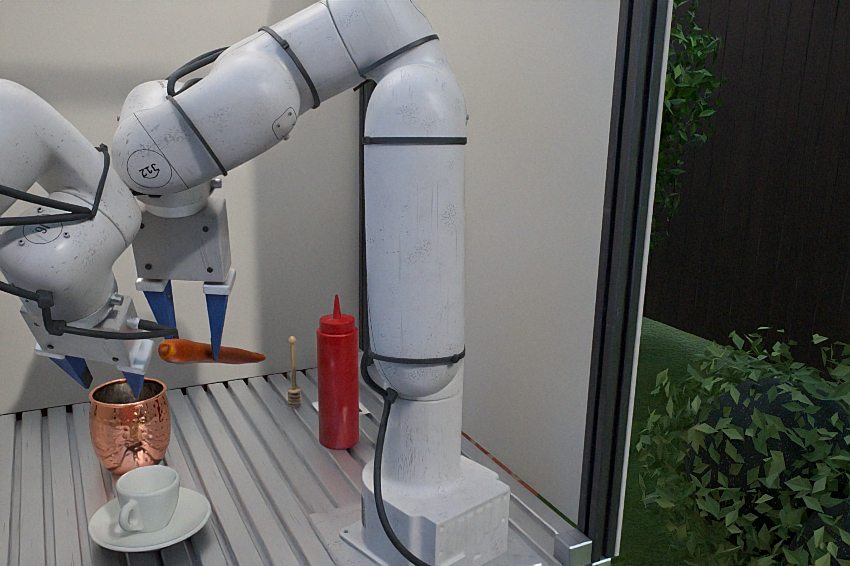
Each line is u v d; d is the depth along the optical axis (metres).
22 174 0.577
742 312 3.522
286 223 1.222
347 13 0.644
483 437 1.025
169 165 0.644
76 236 0.603
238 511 0.865
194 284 1.177
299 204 1.225
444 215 0.586
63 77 1.031
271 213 1.207
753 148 3.383
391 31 0.647
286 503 0.883
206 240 0.761
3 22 0.986
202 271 0.782
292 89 0.649
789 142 3.226
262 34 0.666
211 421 1.090
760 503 1.448
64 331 0.645
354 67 0.663
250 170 1.176
